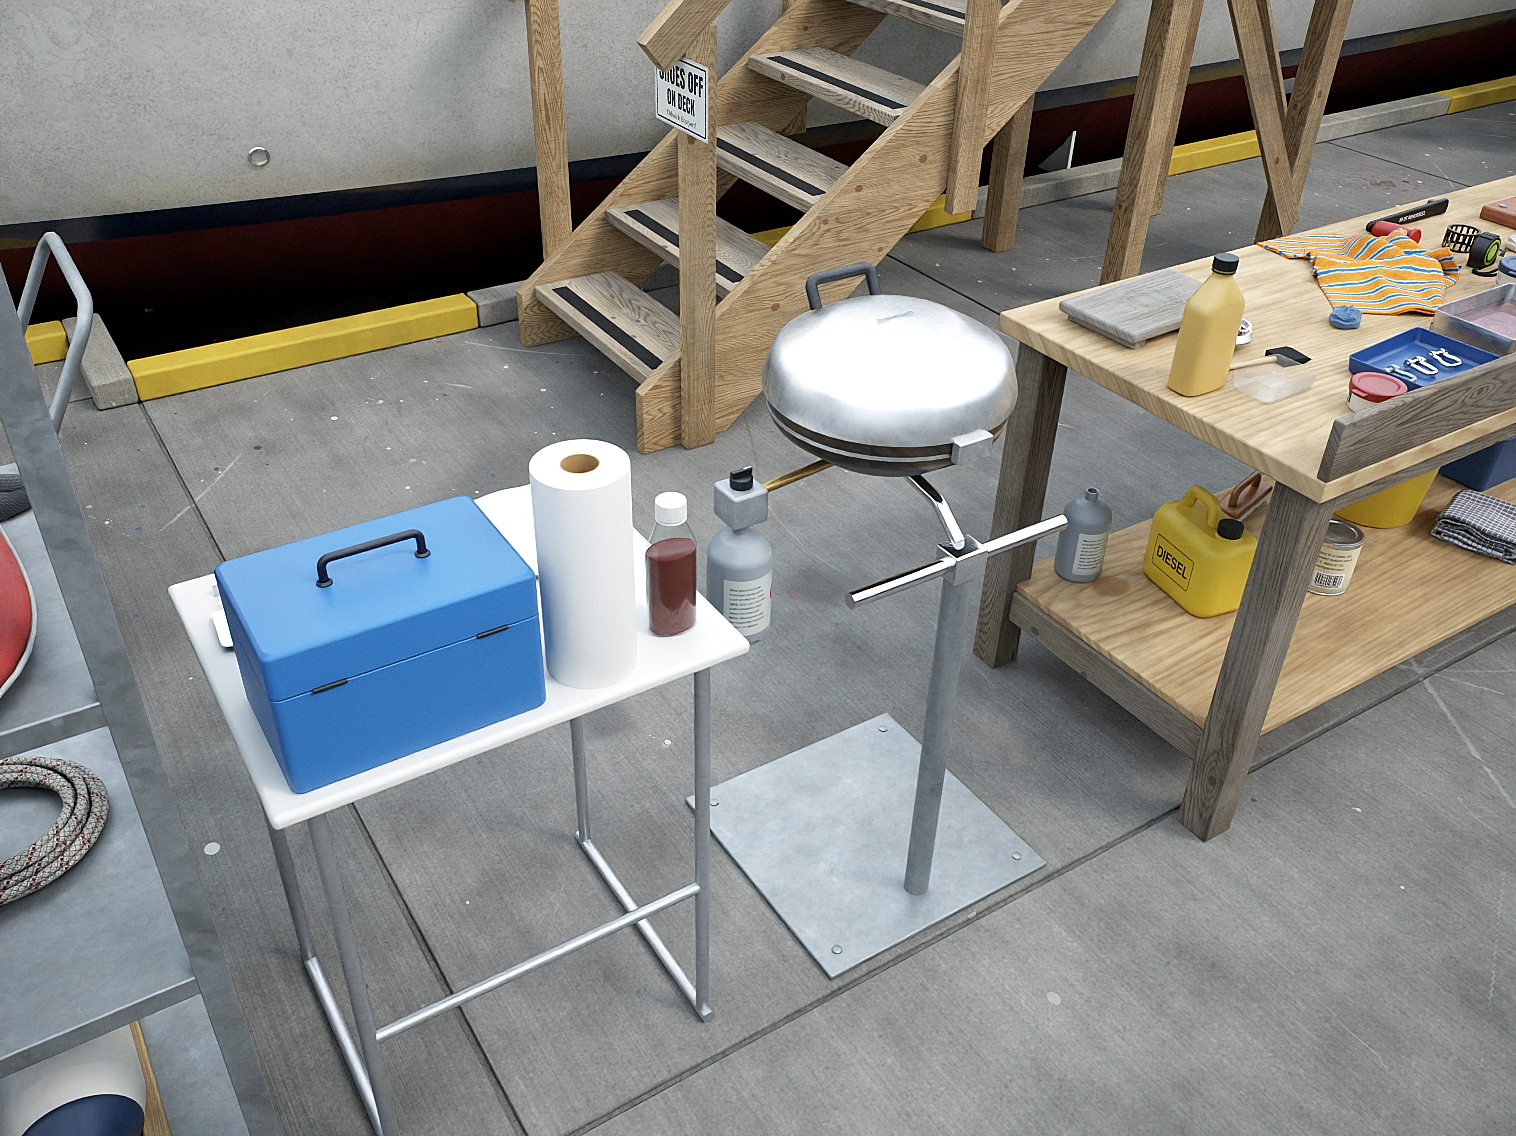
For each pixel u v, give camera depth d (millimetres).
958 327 1838
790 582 3053
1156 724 2440
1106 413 3796
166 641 2819
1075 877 2319
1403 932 2234
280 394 3779
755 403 3800
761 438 3626
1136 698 2466
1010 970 2149
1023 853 2348
